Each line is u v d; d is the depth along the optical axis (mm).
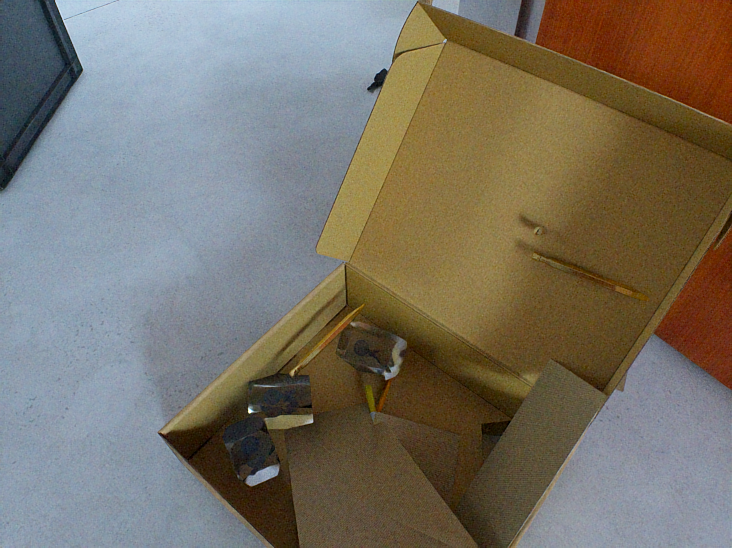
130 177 983
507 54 565
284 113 1095
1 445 678
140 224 912
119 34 1298
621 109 539
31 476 654
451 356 703
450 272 660
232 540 612
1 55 937
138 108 1111
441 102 642
